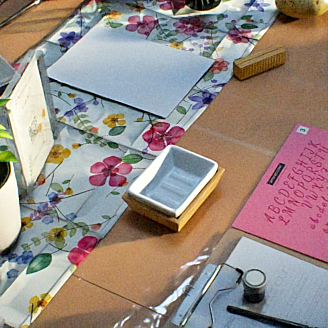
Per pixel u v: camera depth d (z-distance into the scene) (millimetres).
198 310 946
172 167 1106
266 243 1021
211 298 958
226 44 1361
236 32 1386
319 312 936
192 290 971
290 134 1179
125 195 1053
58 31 1417
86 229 1058
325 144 1159
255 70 1287
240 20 1413
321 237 1027
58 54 1365
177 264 1007
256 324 928
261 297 944
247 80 1285
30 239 1051
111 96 1261
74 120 1231
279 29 1388
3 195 958
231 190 1101
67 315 958
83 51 1356
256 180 1113
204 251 1021
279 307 944
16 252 1036
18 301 976
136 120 1223
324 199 1077
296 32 1378
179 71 1301
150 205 1032
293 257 999
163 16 1437
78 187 1120
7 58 1366
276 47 1304
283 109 1225
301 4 1362
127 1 1481
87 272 1006
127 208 1085
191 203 1037
